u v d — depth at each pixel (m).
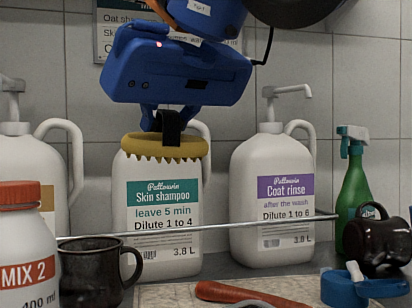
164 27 0.442
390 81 1.026
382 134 1.024
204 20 0.431
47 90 0.778
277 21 0.340
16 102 0.674
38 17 0.768
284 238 0.780
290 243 0.785
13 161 0.634
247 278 0.705
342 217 0.845
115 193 0.702
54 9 0.777
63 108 0.788
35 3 0.766
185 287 0.666
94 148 0.809
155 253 0.703
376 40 1.008
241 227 0.734
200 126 0.773
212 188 0.889
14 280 0.329
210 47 0.513
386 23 1.016
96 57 0.790
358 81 0.996
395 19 1.024
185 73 0.487
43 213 0.643
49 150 0.664
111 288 0.566
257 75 0.912
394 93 1.031
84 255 0.544
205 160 0.779
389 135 1.031
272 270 0.759
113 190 0.719
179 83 0.487
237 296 0.582
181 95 0.501
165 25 0.444
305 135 0.956
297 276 0.712
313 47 0.954
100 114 0.810
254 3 0.336
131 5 0.807
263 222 0.743
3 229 0.335
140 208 0.691
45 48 0.774
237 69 0.530
